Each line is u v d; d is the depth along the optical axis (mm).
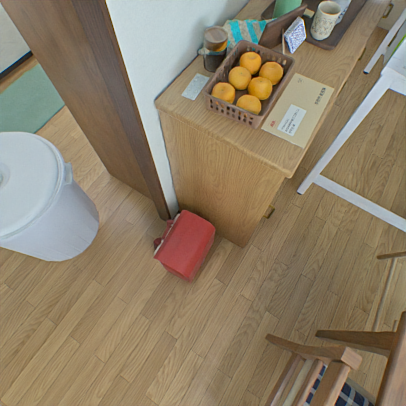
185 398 1203
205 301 1371
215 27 714
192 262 1153
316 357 748
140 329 1311
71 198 1167
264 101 734
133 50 576
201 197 1133
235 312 1354
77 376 1226
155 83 708
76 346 1274
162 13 596
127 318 1329
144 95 693
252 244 1497
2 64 1834
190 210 1364
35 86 1911
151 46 620
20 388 1202
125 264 1435
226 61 722
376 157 1750
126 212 1553
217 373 1245
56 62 853
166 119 783
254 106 669
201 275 1423
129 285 1392
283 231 1532
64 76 903
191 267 1153
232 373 1247
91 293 1371
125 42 545
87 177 1637
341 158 1740
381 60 2120
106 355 1262
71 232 1246
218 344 1294
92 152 1710
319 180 1420
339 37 839
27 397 1190
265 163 671
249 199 902
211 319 1338
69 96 1018
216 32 709
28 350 1262
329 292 1404
